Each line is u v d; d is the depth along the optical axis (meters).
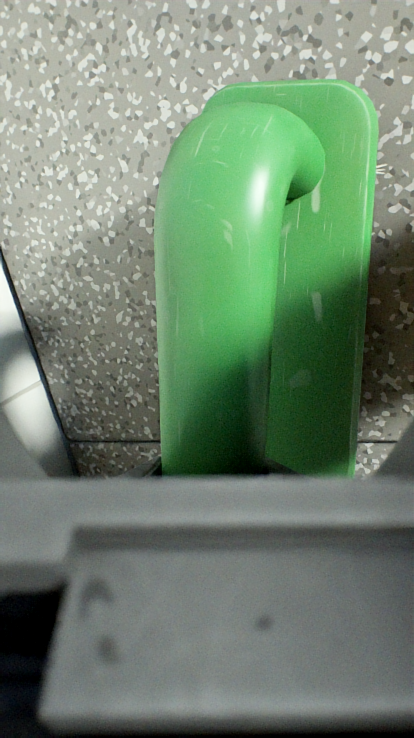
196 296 0.099
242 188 0.092
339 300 0.136
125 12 0.166
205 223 0.094
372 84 0.146
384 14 0.139
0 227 0.223
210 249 0.095
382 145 0.151
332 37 0.145
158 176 0.183
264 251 0.095
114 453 0.247
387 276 0.164
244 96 0.127
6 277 0.241
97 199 0.197
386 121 0.148
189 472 0.118
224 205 0.092
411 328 0.167
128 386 0.227
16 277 0.230
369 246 0.133
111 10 0.168
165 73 0.169
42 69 0.186
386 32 0.140
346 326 0.138
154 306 0.205
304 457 0.160
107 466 0.252
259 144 0.093
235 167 0.092
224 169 0.092
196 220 0.094
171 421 0.115
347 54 0.146
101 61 0.176
